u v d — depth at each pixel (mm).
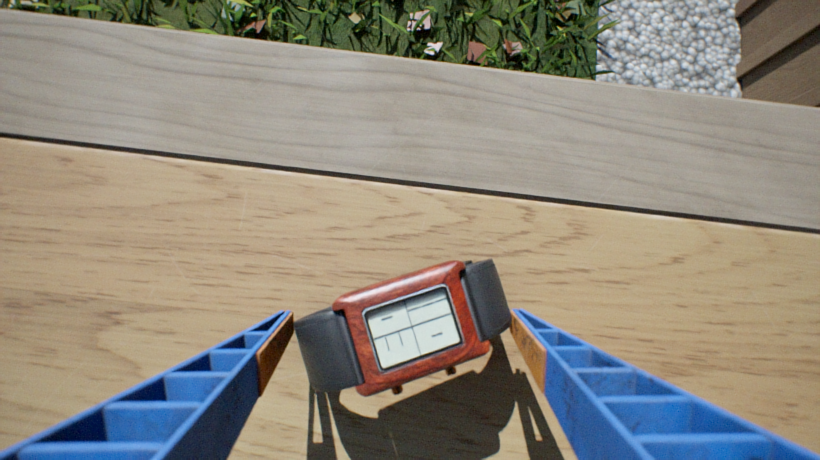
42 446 82
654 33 1317
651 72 1294
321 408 190
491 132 270
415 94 273
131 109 265
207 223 203
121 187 204
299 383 192
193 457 90
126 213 202
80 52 271
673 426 101
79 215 202
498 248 205
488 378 195
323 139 266
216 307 196
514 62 1245
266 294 198
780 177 270
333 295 199
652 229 209
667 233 209
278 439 188
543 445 190
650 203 265
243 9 1276
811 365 200
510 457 189
